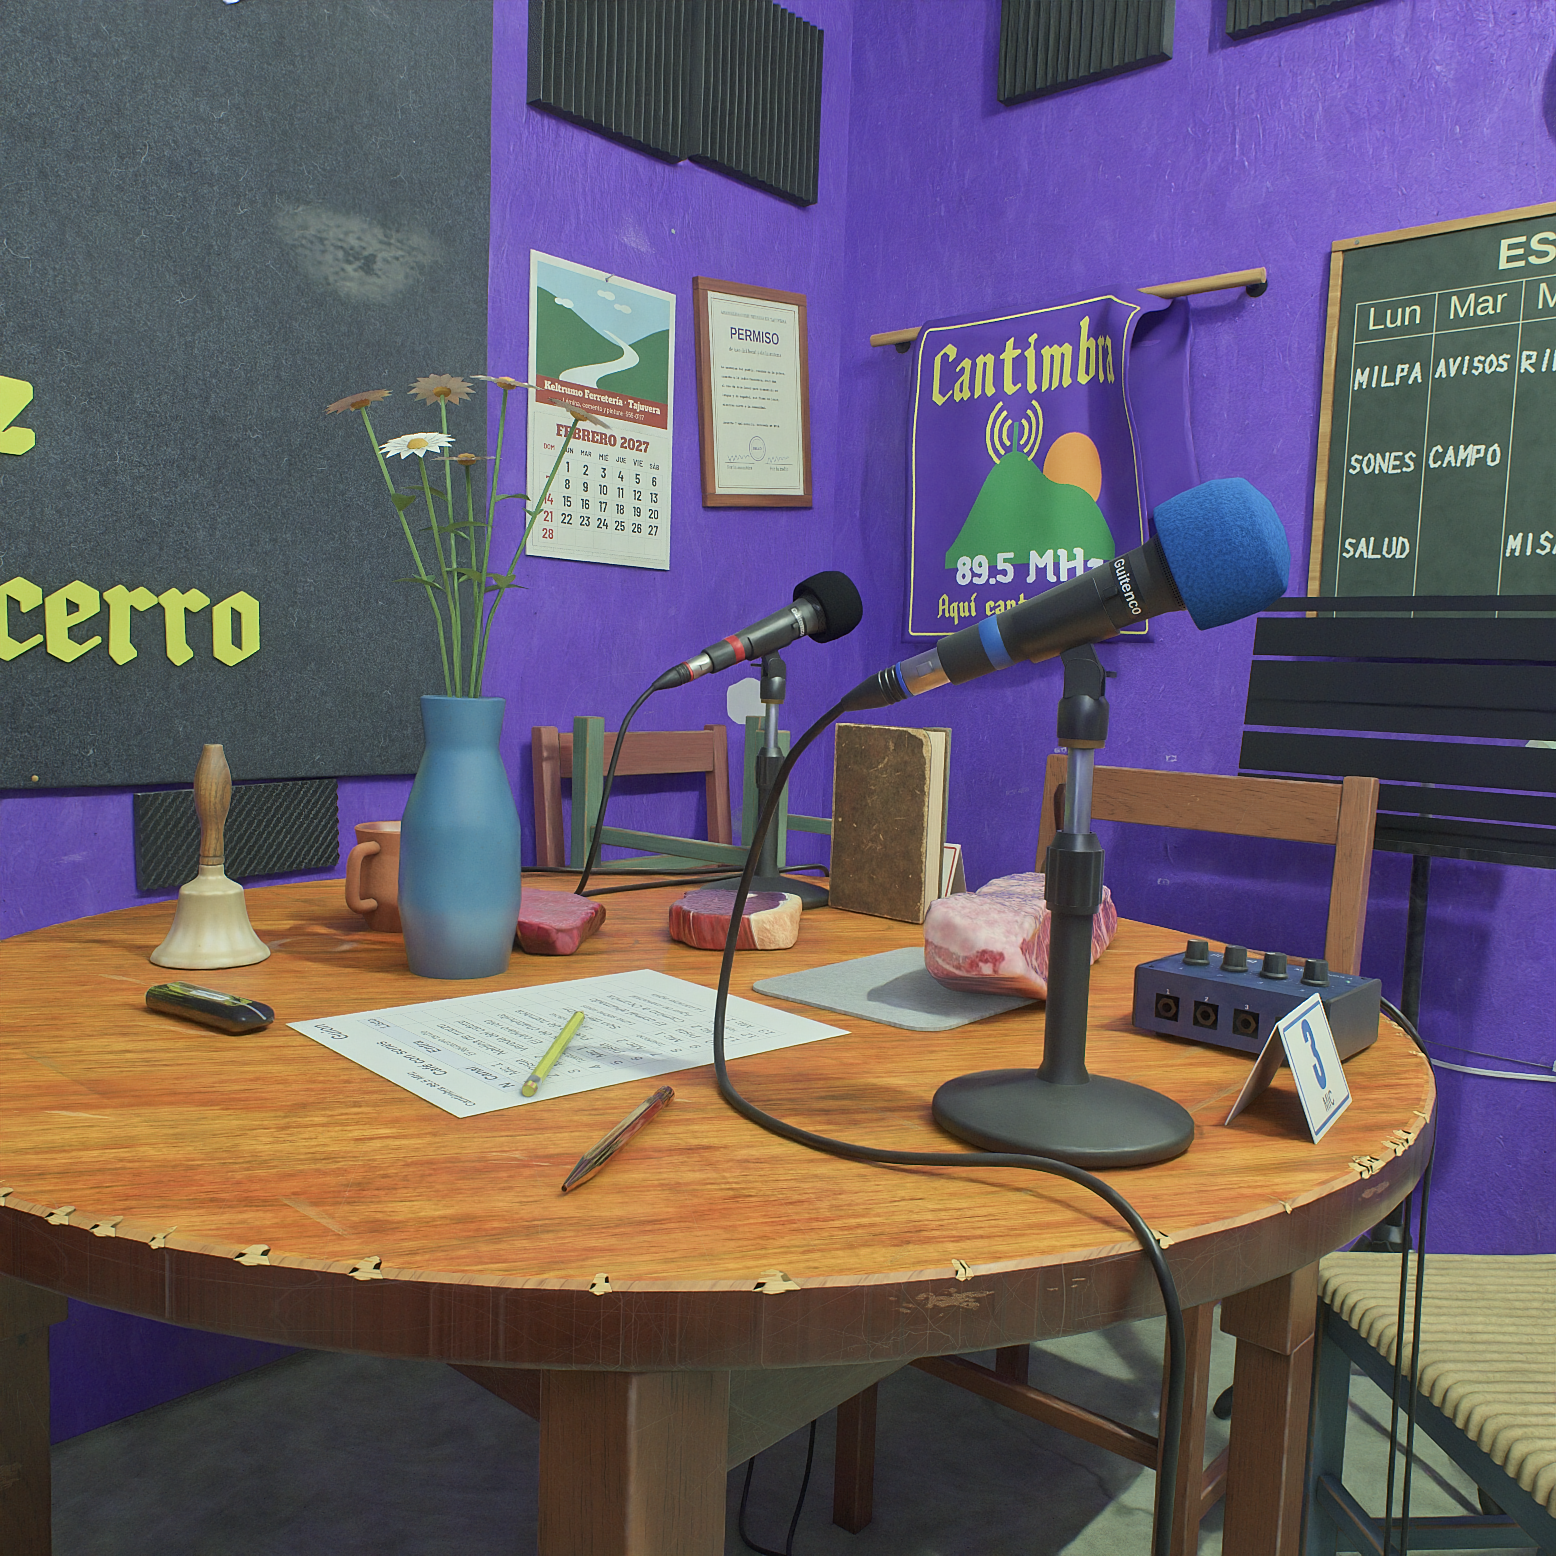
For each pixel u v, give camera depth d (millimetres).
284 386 1742
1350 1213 642
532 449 2061
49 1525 1037
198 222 1643
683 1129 675
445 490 1934
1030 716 2339
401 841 979
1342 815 1557
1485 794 1626
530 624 2097
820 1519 1573
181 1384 1781
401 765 1919
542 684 2124
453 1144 642
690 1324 507
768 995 958
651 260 2215
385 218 1828
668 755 2259
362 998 909
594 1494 526
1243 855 2097
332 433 1797
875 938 1177
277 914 1189
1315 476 1983
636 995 941
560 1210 570
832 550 2616
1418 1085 795
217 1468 1629
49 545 1550
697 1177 612
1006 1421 1794
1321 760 1757
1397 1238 1733
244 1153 621
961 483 2304
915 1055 820
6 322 1497
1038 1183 619
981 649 686
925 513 2368
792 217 2454
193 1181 587
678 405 2287
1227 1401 1805
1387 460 1918
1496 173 1823
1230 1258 584
